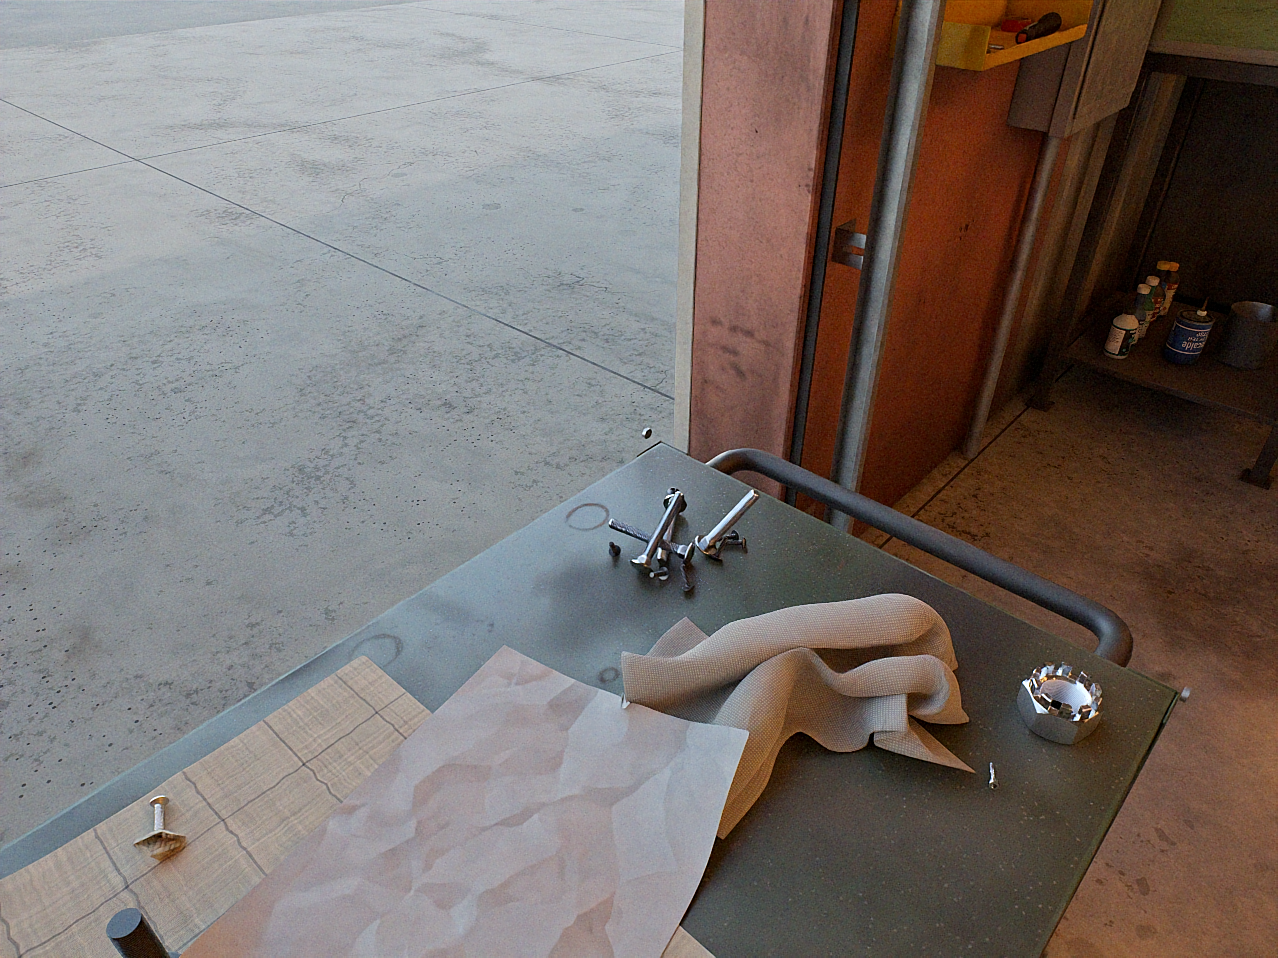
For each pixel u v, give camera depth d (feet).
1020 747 1.942
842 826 1.782
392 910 1.624
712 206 4.986
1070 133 5.880
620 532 2.563
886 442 6.726
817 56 4.169
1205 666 5.963
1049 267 8.143
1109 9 5.442
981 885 1.679
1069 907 4.583
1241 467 7.935
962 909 1.641
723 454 3.010
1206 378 8.020
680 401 5.878
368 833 1.756
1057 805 1.823
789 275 4.832
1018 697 2.028
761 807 1.817
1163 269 8.462
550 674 2.110
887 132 4.350
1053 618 6.340
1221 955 4.383
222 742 1.948
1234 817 5.018
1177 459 8.039
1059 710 1.906
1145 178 9.533
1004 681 2.099
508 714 2.010
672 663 1.918
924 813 1.806
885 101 4.688
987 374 7.559
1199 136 9.200
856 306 4.858
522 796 1.829
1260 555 6.924
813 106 4.295
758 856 1.727
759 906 1.645
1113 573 6.744
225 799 1.822
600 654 2.168
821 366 5.363
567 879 1.676
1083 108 5.803
